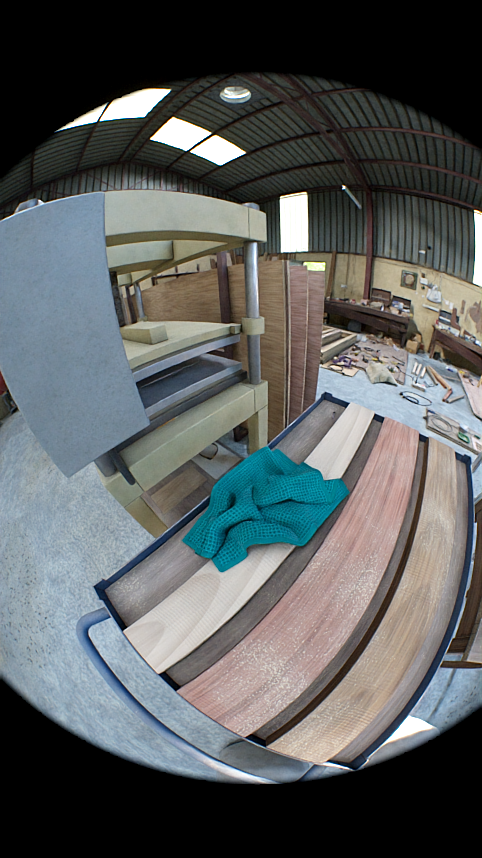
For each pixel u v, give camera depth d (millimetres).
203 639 166
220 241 455
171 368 808
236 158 1976
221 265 837
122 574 247
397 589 197
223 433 762
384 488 352
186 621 185
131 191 159
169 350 541
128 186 1892
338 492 359
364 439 513
